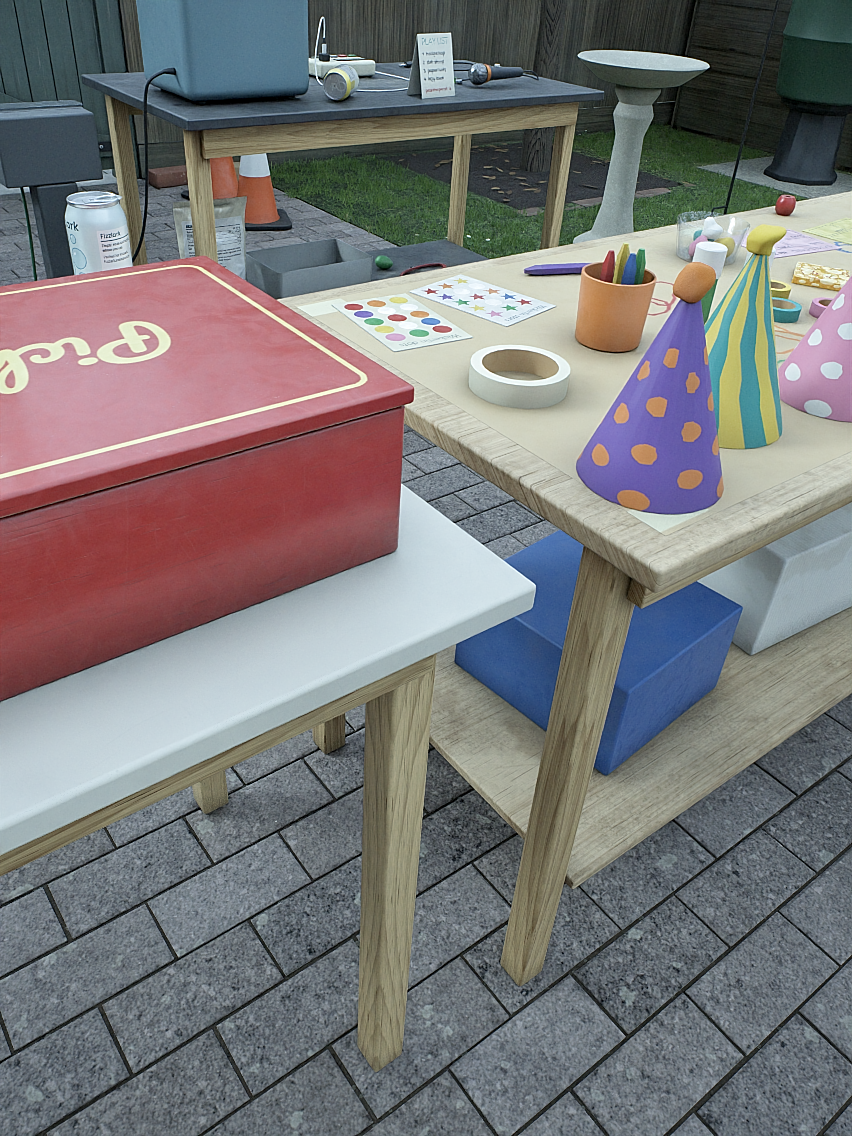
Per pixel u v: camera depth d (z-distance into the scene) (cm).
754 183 480.2
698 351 66.8
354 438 53.0
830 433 83.3
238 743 48.5
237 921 116.3
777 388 80.3
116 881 120.0
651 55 334.3
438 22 468.6
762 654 134.2
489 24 486.6
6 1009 105.5
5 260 318.1
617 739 109.1
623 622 77.3
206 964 111.2
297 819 130.3
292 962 112.1
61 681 49.0
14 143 183.9
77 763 44.5
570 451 77.8
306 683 49.9
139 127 406.4
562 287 112.9
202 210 193.9
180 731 46.6
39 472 43.2
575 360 94.1
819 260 128.4
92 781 43.7
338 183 432.4
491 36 490.9
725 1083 103.5
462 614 55.7
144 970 110.2
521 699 120.0
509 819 107.5
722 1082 103.6
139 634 50.8
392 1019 96.5
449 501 202.7
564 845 95.5
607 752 110.9
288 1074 101.8
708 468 70.3
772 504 72.4
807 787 140.0
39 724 46.4
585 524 68.8
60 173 192.0
